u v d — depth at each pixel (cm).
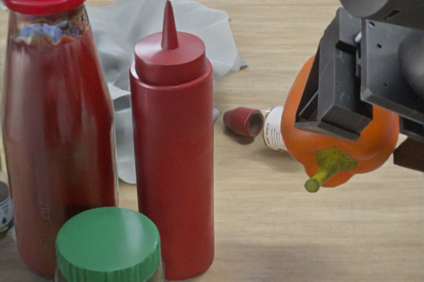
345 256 77.5
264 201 83.2
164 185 70.6
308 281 75.3
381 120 65.3
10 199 74.0
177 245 73.4
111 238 66.2
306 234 79.7
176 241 73.2
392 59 56.2
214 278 75.7
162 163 69.6
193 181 70.8
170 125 67.9
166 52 67.0
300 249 78.3
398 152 67.6
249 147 89.5
